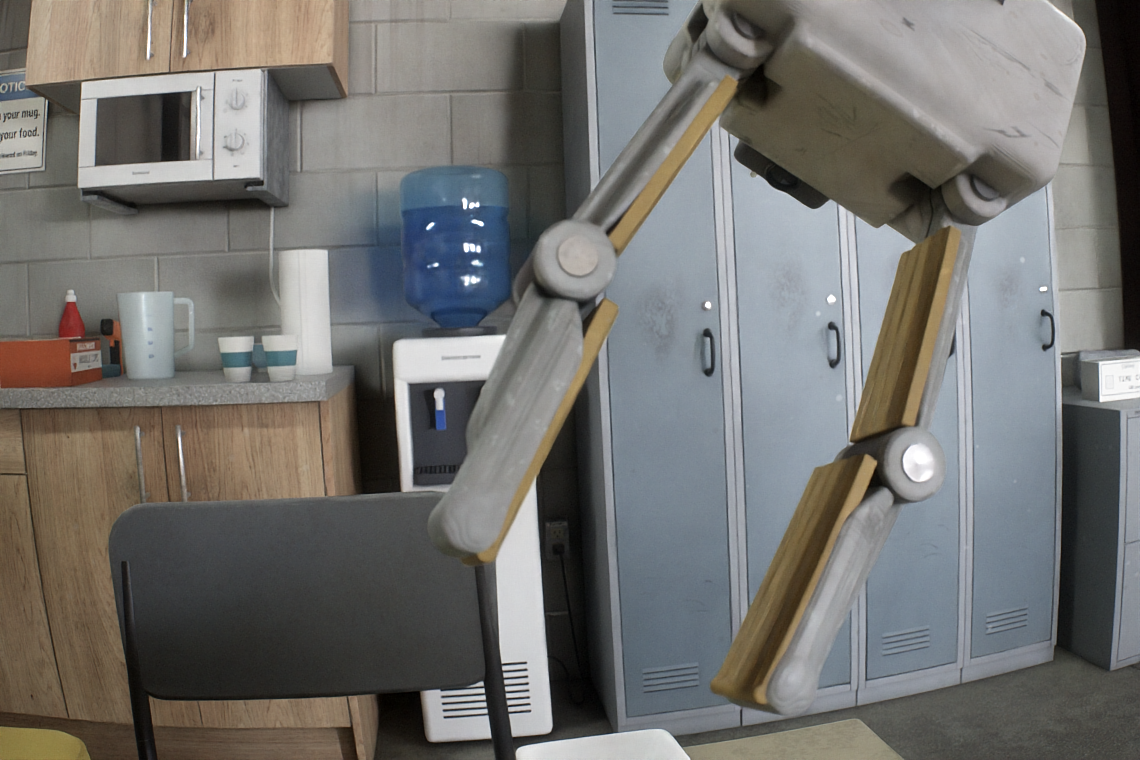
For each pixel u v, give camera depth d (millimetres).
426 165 2523
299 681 846
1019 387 2364
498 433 180
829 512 200
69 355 1792
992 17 233
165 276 2364
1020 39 234
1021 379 2366
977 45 228
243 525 864
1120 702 2031
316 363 2095
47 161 2293
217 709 1815
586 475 2416
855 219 2278
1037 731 1963
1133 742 1803
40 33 1968
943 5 228
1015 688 2237
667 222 2180
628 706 2127
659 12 2188
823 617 188
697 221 2195
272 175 2198
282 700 1848
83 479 1774
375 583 888
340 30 2281
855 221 2278
